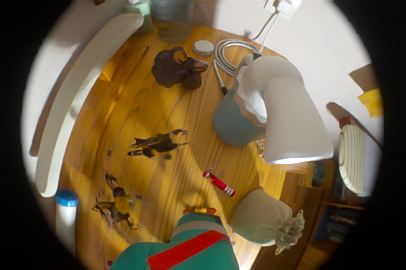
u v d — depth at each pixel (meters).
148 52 0.320
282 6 0.199
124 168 0.245
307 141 0.078
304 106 0.093
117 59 0.260
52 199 0.177
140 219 0.221
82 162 0.216
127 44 0.269
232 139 0.242
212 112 0.295
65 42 0.146
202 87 0.308
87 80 0.172
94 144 0.231
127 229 0.208
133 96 0.285
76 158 0.215
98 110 0.250
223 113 0.219
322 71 0.348
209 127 0.286
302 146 0.077
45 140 0.130
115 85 0.270
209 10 0.310
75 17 0.135
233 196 0.256
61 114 0.147
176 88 0.300
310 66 0.362
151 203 0.234
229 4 0.272
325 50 0.266
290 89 0.102
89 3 0.144
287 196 1.120
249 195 0.237
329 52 0.262
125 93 0.284
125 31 0.206
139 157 0.255
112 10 0.224
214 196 0.253
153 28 0.350
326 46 0.251
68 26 0.132
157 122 0.277
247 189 0.263
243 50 0.359
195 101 0.297
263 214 0.162
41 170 0.115
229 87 0.316
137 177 0.244
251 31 0.346
